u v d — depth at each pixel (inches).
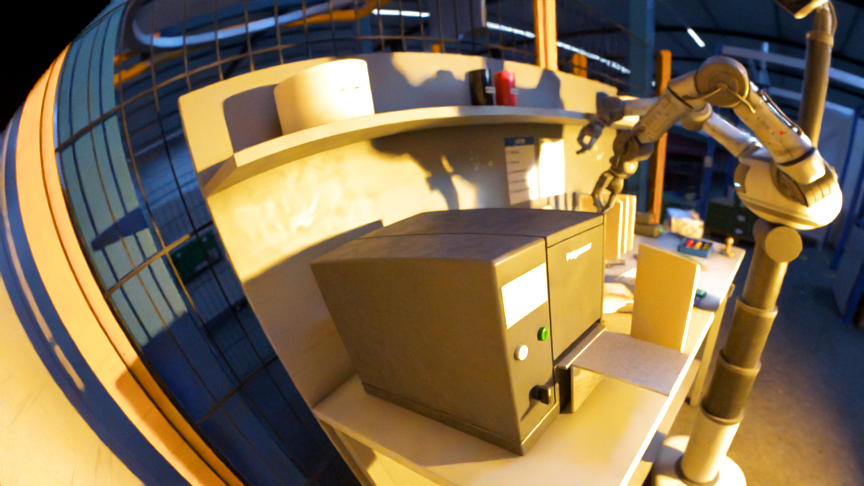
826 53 9.33
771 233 23.39
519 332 15.17
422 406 22.37
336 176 16.86
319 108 9.54
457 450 21.27
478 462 20.63
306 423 80.99
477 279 12.49
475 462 20.64
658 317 25.17
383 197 21.21
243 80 6.42
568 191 41.47
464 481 19.80
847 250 115.53
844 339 104.72
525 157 31.36
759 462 68.39
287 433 79.17
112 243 7.17
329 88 8.89
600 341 21.33
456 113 15.40
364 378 23.78
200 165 8.35
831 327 109.97
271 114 9.84
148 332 12.83
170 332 13.45
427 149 21.54
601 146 41.86
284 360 20.97
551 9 19.04
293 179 14.35
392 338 18.23
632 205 39.38
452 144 23.15
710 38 202.19
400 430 22.62
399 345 18.42
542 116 21.83
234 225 12.78
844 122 125.36
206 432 20.18
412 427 22.74
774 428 74.53
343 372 26.42
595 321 22.96
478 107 16.29
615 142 18.72
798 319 111.41
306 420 81.77
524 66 22.32
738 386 37.61
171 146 132.67
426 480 42.82
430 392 20.52
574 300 18.33
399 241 15.58
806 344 99.64
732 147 23.99
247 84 6.87
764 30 140.46
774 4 82.02
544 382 19.28
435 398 20.74
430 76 16.52
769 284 27.95
